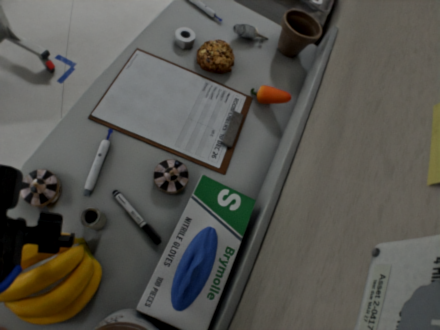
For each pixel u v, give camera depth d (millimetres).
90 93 549
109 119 534
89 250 433
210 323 401
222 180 547
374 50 373
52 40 1591
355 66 424
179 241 409
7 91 1397
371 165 244
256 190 557
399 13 339
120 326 289
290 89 687
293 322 232
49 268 342
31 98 1418
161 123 557
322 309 204
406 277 114
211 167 549
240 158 577
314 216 306
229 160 565
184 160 544
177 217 498
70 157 491
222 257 415
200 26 697
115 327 283
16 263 247
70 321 392
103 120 531
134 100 563
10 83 1418
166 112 570
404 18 316
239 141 592
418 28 268
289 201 411
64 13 1693
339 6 876
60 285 357
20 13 1613
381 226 190
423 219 154
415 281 108
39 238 297
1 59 1457
